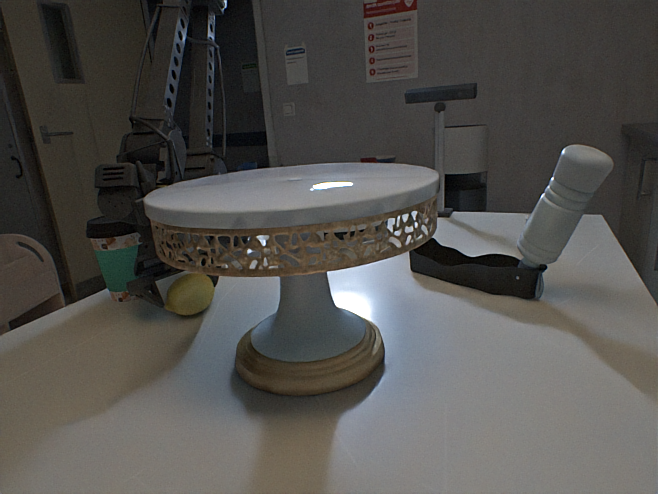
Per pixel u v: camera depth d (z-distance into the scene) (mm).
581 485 315
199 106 833
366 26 2432
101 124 2788
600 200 2209
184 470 355
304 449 368
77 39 2613
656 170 1569
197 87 839
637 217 1810
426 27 2309
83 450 385
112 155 2874
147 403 444
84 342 584
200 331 591
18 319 1905
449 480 327
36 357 553
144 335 591
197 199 382
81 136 2672
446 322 567
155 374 496
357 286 707
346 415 405
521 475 327
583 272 697
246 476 344
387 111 2522
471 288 667
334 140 2710
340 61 2551
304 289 469
